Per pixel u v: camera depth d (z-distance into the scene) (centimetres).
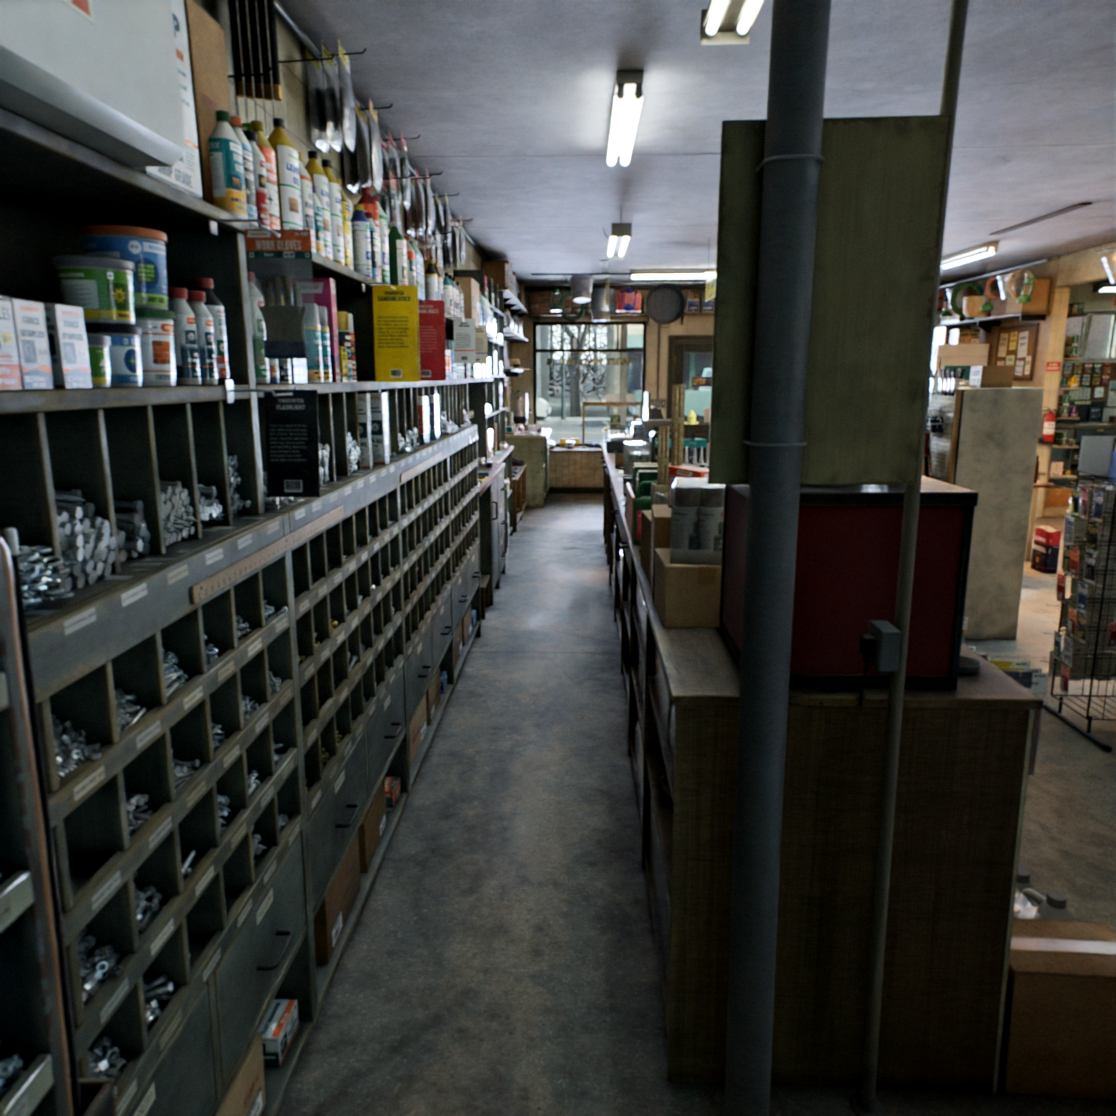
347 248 259.4
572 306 1233.0
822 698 188.4
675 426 322.8
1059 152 505.9
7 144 112.5
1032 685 229.1
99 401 126.9
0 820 73.9
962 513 185.2
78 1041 114.7
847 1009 203.9
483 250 872.4
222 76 203.3
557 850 308.7
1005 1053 206.2
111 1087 88.9
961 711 188.5
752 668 163.2
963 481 534.3
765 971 175.0
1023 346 1020.1
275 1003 208.7
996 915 197.9
